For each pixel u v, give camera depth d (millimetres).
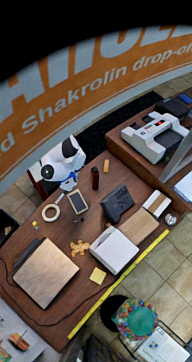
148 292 2452
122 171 1516
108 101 298
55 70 156
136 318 1241
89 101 262
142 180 1563
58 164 896
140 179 1558
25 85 146
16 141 222
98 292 1548
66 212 1441
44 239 1375
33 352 1045
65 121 268
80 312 1531
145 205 1510
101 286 1556
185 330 2593
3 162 236
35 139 252
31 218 1374
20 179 1951
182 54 272
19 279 1341
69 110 250
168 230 1649
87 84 220
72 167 999
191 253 2544
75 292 1511
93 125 2090
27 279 1357
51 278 1402
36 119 215
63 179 994
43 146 283
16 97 153
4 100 143
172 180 1474
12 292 1386
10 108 162
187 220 2502
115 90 278
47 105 206
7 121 176
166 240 2458
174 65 299
